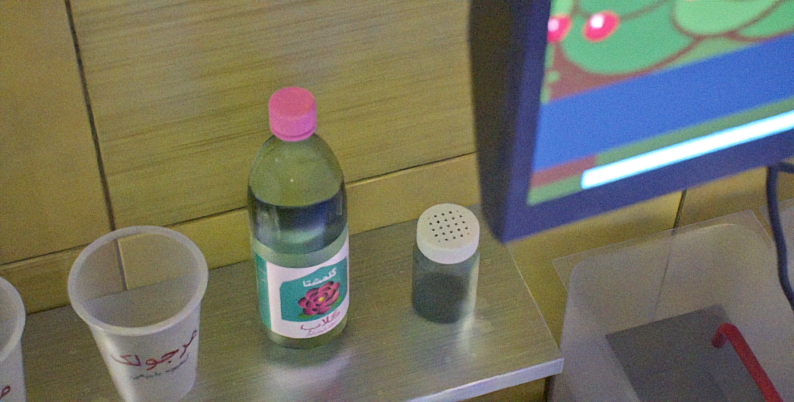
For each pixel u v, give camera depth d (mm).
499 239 585
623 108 551
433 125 1135
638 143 570
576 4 499
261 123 1071
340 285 1080
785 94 584
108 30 962
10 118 990
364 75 1069
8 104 980
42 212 1065
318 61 1044
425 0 1035
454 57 1087
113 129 1027
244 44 1009
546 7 495
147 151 1054
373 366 1111
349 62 1055
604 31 514
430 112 1123
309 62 1042
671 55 539
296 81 1051
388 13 1032
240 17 990
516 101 526
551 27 503
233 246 1162
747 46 552
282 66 1036
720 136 587
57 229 1083
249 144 1083
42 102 988
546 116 536
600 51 521
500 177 562
